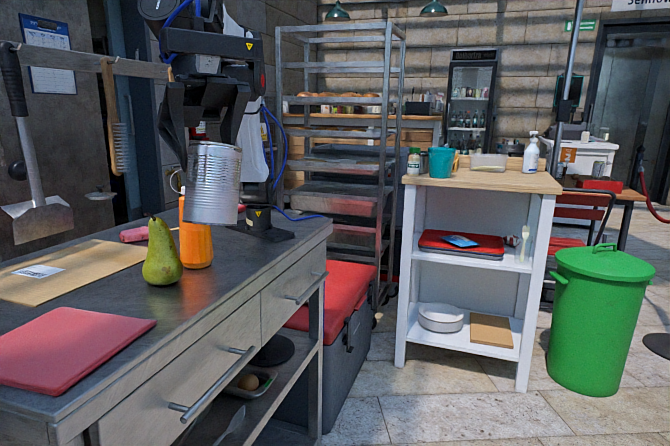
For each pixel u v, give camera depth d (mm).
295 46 5945
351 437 1609
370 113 6646
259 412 1023
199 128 3894
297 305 1085
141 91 3512
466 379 1965
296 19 5892
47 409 466
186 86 610
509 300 2207
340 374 1664
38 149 1983
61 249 954
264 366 1195
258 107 963
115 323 633
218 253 956
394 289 2755
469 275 2242
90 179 2257
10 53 793
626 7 5347
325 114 4611
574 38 2559
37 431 472
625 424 1715
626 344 1807
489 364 2085
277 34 2107
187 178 592
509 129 6080
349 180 2646
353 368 1869
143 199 3773
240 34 834
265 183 1037
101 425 522
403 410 1756
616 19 5404
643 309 2706
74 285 768
